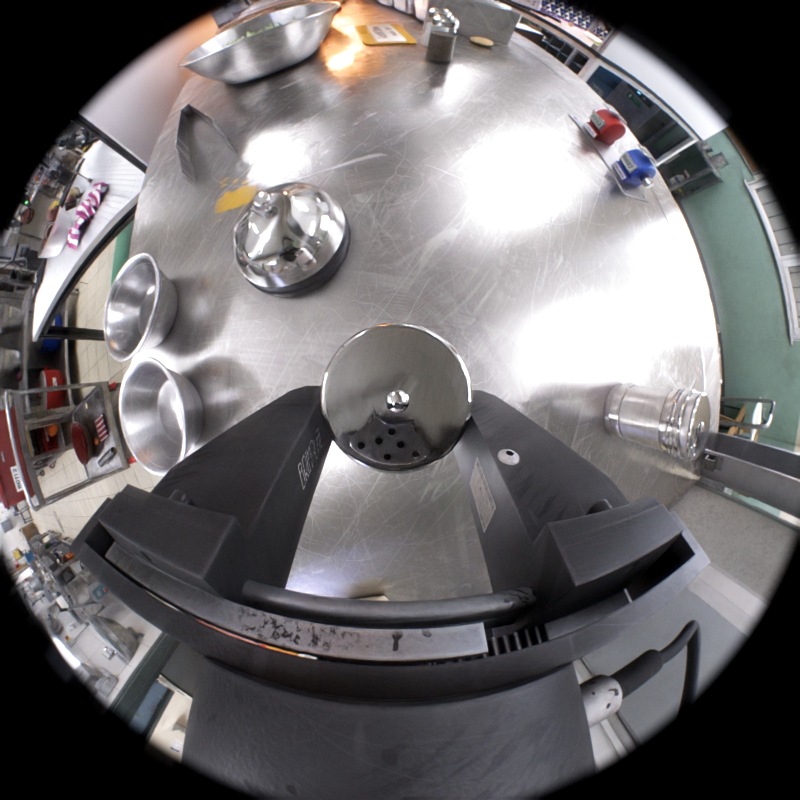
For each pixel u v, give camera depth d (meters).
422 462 0.080
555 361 0.172
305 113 0.137
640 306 0.171
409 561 0.184
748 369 0.727
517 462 0.059
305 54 0.101
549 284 0.166
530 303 0.167
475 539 0.185
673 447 0.103
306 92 0.131
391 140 0.148
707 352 0.183
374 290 0.162
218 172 0.141
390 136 0.147
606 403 0.176
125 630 0.526
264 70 0.101
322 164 0.148
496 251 0.162
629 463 0.187
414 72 0.132
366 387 0.077
